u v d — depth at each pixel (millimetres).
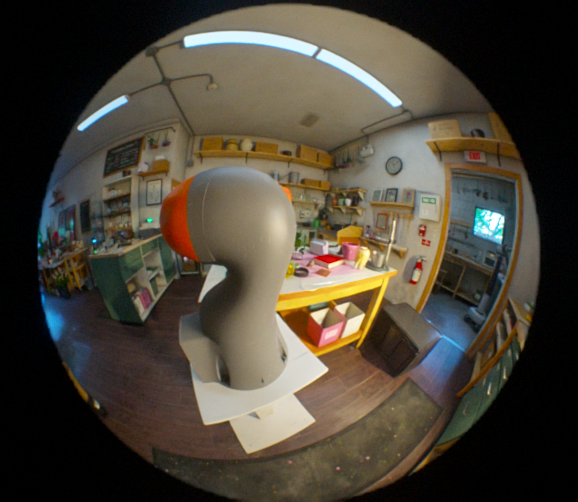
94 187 832
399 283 1753
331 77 747
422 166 1162
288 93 1129
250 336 218
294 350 356
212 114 1417
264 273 190
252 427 448
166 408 361
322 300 742
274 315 269
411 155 1260
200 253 172
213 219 147
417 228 1442
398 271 1776
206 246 163
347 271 846
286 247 199
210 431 344
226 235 156
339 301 1970
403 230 1662
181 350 923
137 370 504
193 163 2170
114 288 741
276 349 277
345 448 275
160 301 1488
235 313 199
